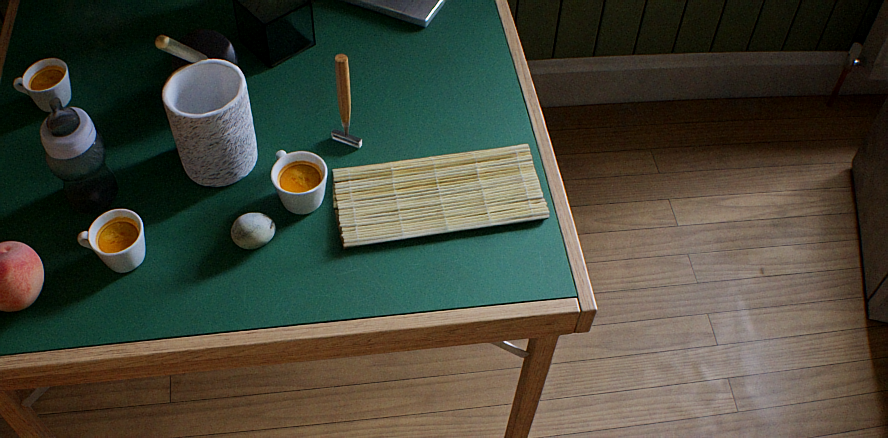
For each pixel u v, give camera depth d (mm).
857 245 1840
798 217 1883
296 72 1167
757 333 1737
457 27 1203
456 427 1662
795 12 1858
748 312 1763
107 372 980
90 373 978
